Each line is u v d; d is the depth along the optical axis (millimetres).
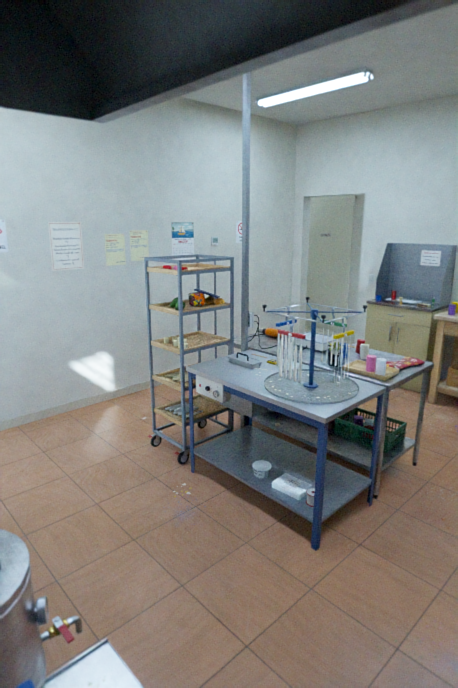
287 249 5928
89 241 3995
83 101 828
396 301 4725
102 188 3984
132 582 2145
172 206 4540
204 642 1827
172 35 669
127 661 1740
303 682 1656
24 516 2633
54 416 4043
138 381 4656
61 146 3663
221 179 4919
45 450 3425
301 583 2139
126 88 784
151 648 1798
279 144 5450
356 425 3100
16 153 3435
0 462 3241
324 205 7006
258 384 2601
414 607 1989
